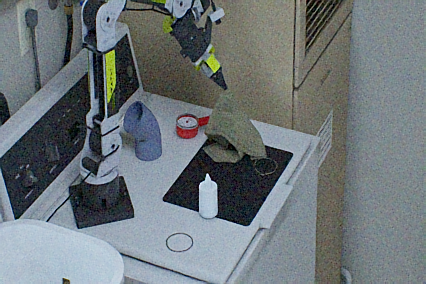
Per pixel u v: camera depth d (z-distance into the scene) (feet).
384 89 11.262
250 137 8.938
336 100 10.875
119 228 8.233
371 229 11.971
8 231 6.973
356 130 11.596
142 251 8.010
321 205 10.962
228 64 9.846
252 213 8.336
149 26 10.093
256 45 9.635
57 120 8.883
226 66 9.864
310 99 10.035
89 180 8.230
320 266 11.295
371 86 11.319
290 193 8.625
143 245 8.058
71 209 8.442
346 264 12.299
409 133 11.317
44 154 8.713
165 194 8.561
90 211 8.320
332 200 11.333
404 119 11.284
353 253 12.200
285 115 9.766
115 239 8.123
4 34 8.734
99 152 8.239
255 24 9.560
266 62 9.653
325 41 10.174
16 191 8.384
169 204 8.472
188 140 9.216
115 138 8.240
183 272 7.881
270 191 8.576
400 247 11.884
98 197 8.273
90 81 8.153
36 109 8.684
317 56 10.008
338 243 11.853
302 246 9.437
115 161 8.308
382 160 11.585
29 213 8.524
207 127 8.886
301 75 9.644
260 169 8.820
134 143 9.194
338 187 11.480
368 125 11.506
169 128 9.378
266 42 9.577
